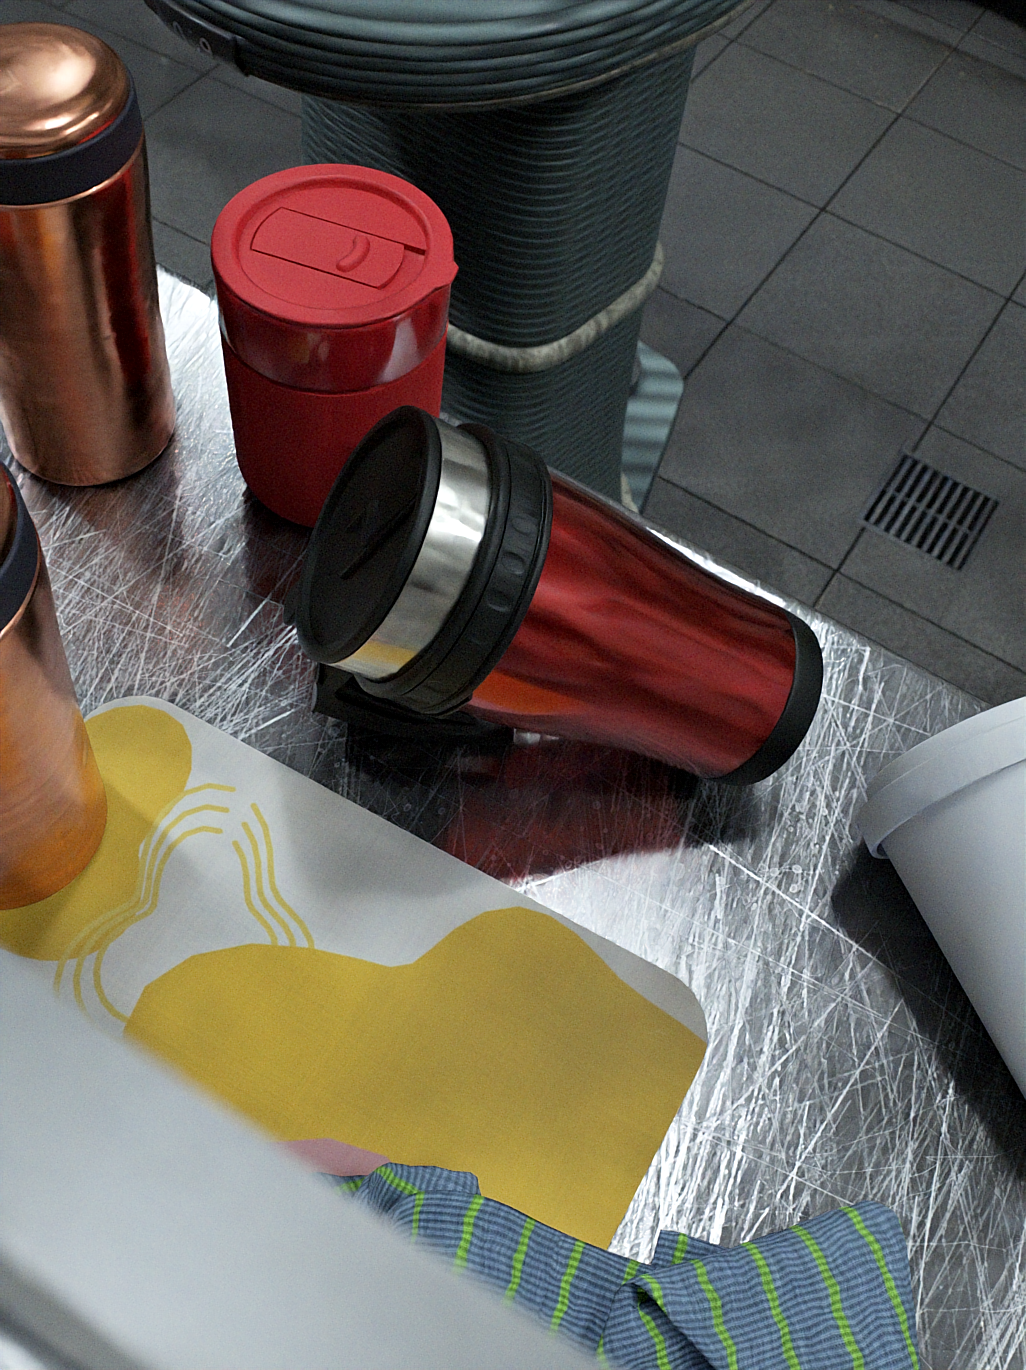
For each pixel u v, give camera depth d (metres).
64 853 0.485
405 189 0.527
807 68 2.312
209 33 0.751
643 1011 0.497
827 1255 0.443
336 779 0.538
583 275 1.089
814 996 0.508
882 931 0.523
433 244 0.513
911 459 1.874
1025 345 2.008
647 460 1.503
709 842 0.536
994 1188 0.476
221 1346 0.063
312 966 0.496
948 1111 0.489
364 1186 0.429
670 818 0.540
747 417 1.888
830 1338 0.433
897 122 2.257
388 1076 0.478
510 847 0.529
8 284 0.503
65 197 0.476
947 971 0.517
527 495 0.441
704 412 1.886
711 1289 0.435
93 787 0.490
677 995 0.501
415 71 0.739
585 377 1.204
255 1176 0.072
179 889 0.507
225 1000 0.487
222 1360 0.063
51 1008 0.076
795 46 2.343
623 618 0.459
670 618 0.471
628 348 1.241
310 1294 0.067
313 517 0.577
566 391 1.192
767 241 2.075
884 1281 0.441
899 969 0.516
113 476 0.596
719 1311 0.432
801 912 0.525
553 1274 0.443
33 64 0.470
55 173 0.466
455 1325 0.068
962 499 1.878
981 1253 0.464
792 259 2.059
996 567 1.791
